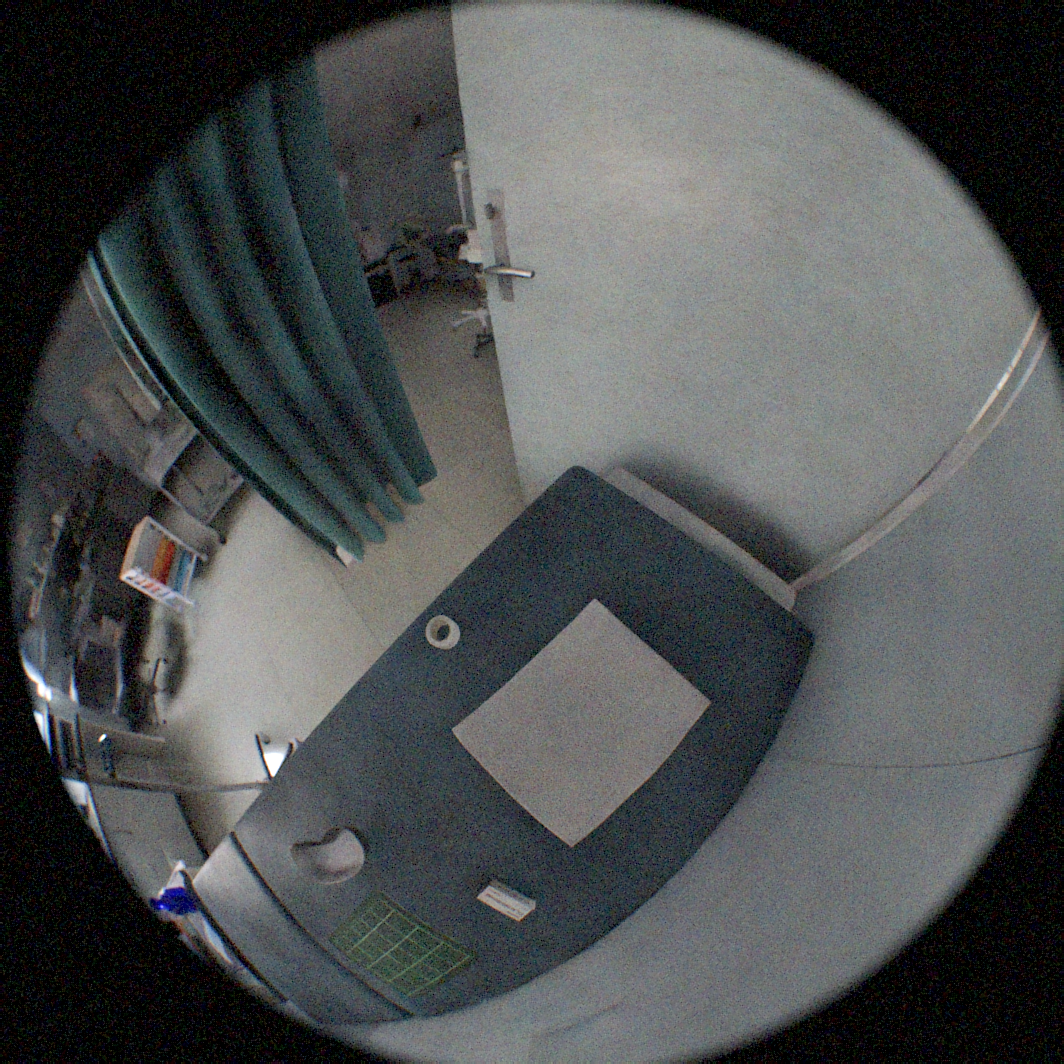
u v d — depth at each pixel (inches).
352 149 47.81
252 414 21.10
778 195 5.93
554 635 17.85
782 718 14.17
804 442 16.69
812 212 5.48
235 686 38.31
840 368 11.23
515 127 7.90
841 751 8.31
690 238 11.27
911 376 7.56
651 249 13.21
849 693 10.54
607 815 12.25
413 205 104.25
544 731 14.89
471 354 84.41
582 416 29.60
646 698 15.46
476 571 19.99
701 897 7.48
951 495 7.22
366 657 43.24
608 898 9.54
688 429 23.14
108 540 35.48
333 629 45.42
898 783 3.79
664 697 15.37
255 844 8.40
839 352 10.60
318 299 15.65
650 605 18.42
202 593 48.50
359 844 9.95
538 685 16.13
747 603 17.98
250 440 18.46
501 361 29.55
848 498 16.52
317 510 28.97
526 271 17.11
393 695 16.14
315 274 14.12
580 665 16.60
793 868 5.11
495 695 16.03
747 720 14.39
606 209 12.08
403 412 32.72
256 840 8.67
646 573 19.45
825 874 3.48
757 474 21.66
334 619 46.31
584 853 11.38
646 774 13.28
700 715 14.96
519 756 14.22
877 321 7.36
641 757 13.82
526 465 43.50
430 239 103.42
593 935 7.91
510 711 15.46
